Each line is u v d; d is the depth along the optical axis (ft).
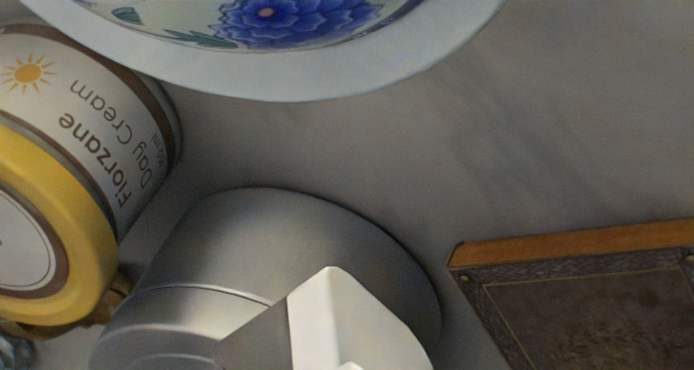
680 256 0.884
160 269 1.003
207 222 1.023
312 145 0.990
